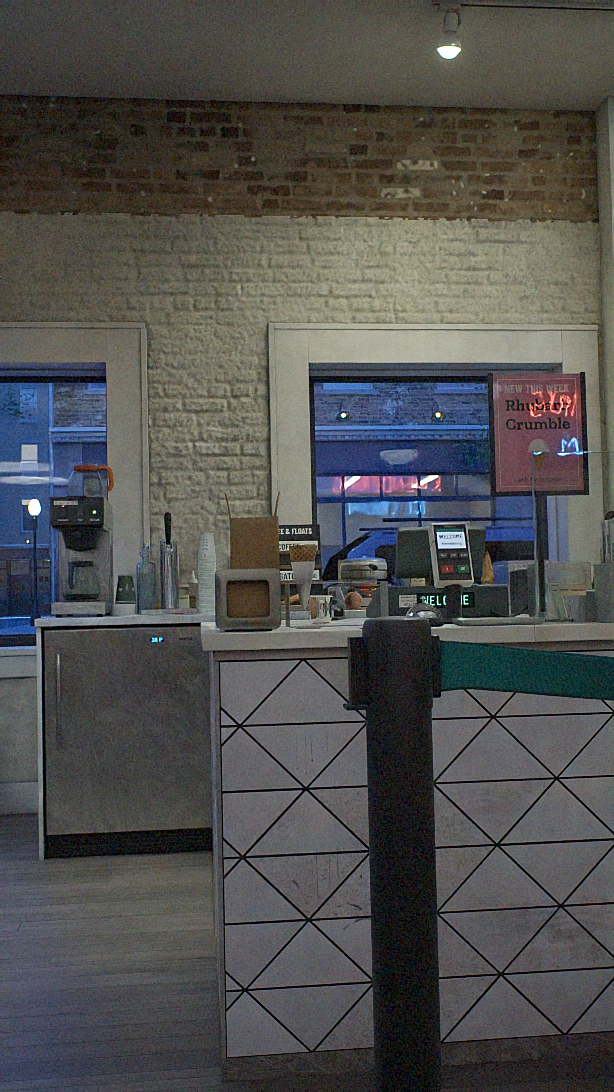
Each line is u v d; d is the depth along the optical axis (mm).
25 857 4003
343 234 5117
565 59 4762
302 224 5103
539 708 2180
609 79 4960
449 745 2157
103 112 5021
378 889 938
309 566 2369
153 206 5029
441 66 4801
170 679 4024
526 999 2151
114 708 3997
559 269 5225
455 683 972
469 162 5200
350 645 953
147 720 4008
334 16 4364
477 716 2167
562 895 2167
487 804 2160
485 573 4801
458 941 2140
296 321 5074
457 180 5195
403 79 4915
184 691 4028
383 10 4327
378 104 5162
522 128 5244
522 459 2427
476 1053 2179
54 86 4908
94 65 4722
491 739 2167
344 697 2140
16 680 4860
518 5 4280
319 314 5092
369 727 952
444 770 2155
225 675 2116
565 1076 2115
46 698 3973
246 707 2117
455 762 2157
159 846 4024
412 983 924
